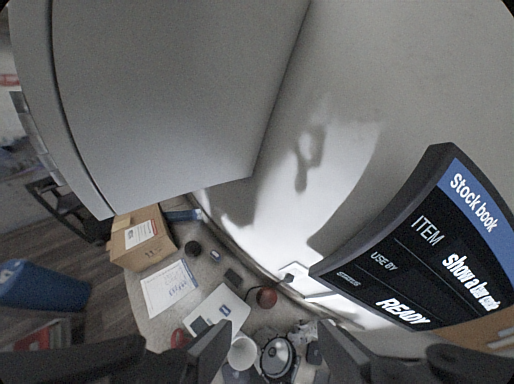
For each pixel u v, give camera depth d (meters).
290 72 0.087
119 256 0.103
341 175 0.110
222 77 0.051
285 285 0.265
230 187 0.276
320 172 0.129
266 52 0.050
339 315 0.150
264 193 0.210
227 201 0.309
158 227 0.241
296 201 0.170
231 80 0.058
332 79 0.062
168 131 0.051
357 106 0.061
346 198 0.113
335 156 0.107
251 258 0.341
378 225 0.053
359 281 0.064
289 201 0.179
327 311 0.172
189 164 0.085
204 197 0.430
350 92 0.058
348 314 0.130
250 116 0.110
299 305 0.245
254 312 0.211
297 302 0.249
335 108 0.080
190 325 0.094
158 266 0.222
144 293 0.125
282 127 0.139
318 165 0.128
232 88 0.066
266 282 0.323
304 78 0.082
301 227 0.179
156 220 0.256
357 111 0.064
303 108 0.107
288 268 0.226
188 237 0.391
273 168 0.178
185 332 0.098
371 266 0.054
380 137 0.057
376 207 0.083
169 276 0.216
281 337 0.106
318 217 0.151
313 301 0.195
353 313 0.118
